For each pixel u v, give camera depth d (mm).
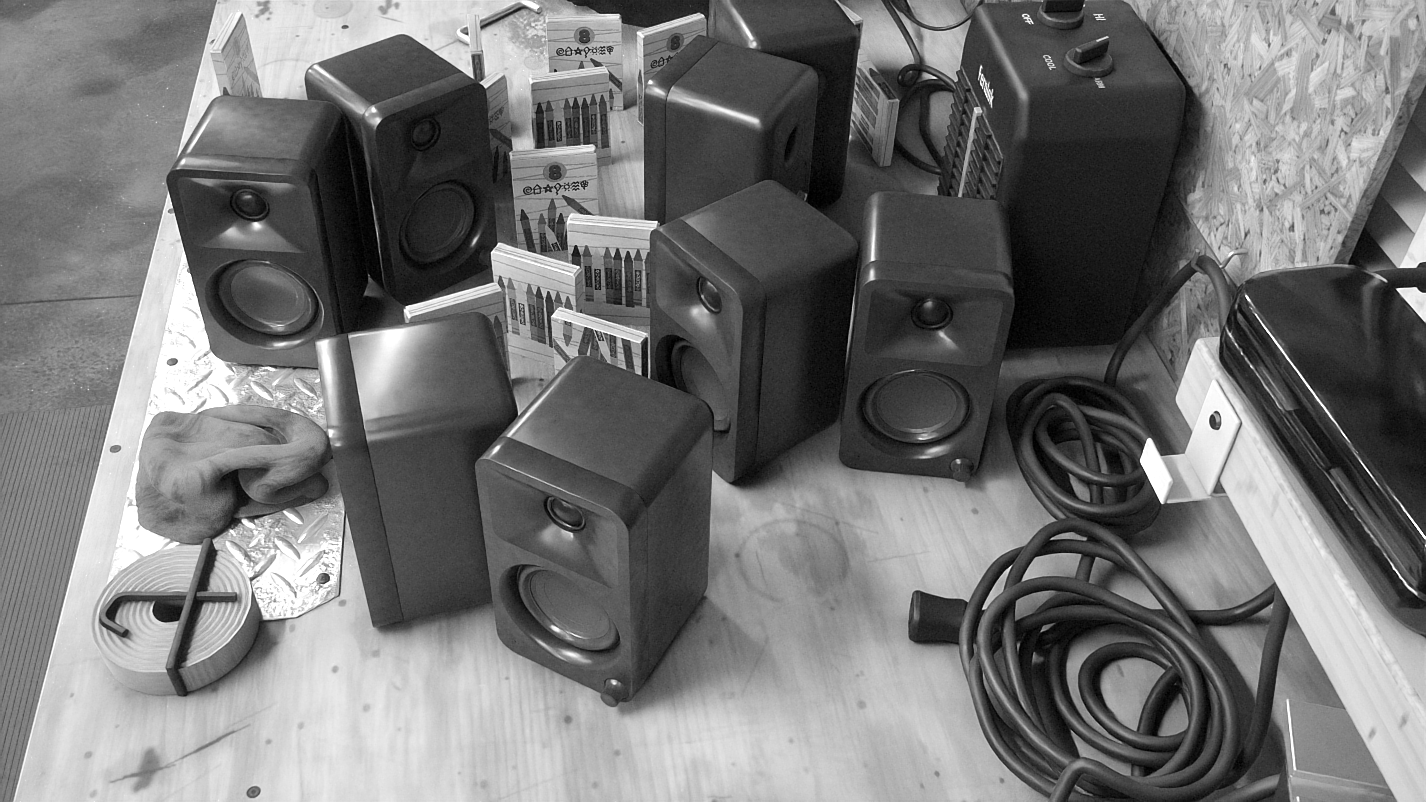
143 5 3220
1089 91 942
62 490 2107
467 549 846
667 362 990
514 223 1200
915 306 902
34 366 2311
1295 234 866
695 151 1051
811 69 1062
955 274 877
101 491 960
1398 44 750
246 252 978
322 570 912
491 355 811
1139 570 881
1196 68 977
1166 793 736
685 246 891
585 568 773
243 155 947
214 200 957
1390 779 469
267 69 1376
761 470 991
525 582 827
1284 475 527
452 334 823
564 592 829
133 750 812
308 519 944
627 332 949
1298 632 898
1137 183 983
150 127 2846
